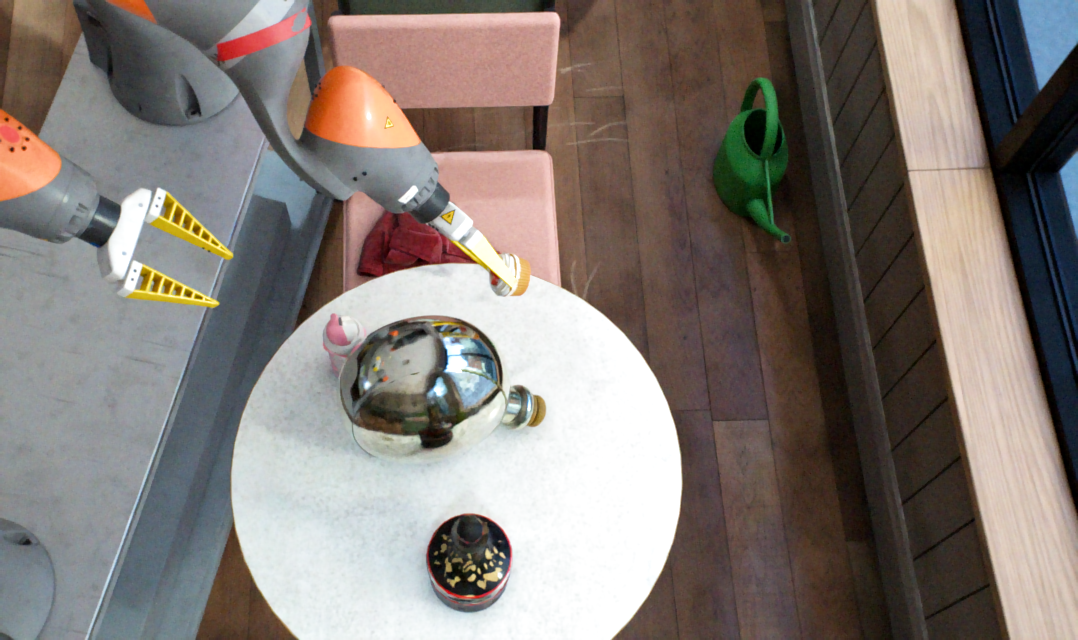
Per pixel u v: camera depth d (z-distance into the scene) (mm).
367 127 1609
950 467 2303
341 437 1945
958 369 2205
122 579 2344
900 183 2501
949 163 2375
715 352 2835
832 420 2776
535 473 1930
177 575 2450
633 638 2571
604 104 3101
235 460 1926
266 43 1539
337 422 1955
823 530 2675
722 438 2752
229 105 2204
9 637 1794
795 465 2732
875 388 2655
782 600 2612
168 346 2015
